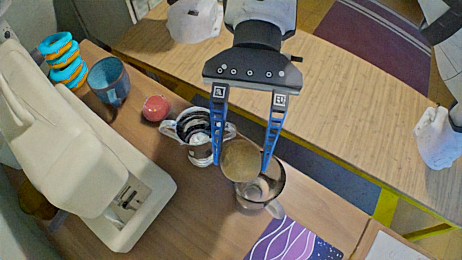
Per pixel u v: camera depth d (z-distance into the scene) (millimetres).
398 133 646
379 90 711
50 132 231
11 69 277
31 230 426
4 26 677
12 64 281
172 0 645
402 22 1891
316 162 1051
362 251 429
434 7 135
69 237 436
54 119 238
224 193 487
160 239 446
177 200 480
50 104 249
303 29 1759
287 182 496
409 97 704
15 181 483
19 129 232
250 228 458
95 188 257
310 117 667
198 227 458
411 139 638
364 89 711
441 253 1038
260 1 262
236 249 440
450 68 161
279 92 284
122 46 787
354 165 608
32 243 383
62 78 532
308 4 1907
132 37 804
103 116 561
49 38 503
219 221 464
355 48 1685
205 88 705
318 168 1039
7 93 218
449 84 178
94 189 256
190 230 456
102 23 1130
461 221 515
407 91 714
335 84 716
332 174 1026
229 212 471
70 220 453
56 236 435
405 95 707
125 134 541
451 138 496
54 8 1085
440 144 539
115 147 446
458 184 568
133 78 608
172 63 747
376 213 1040
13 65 280
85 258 420
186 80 718
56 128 233
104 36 1248
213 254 436
